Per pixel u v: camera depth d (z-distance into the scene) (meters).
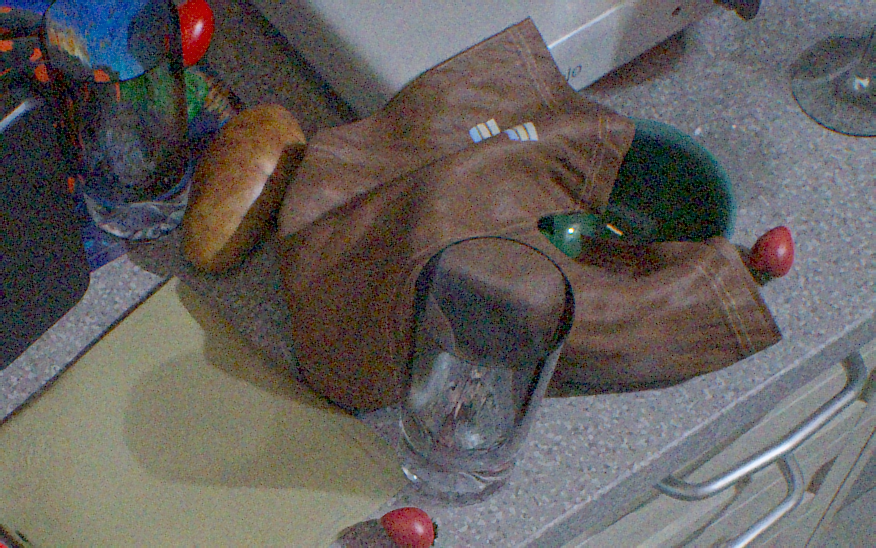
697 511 1.118
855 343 0.863
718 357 0.799
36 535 0.800
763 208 0.876
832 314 0.843
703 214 0.823
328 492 0.804
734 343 0.793
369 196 0.829
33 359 0.859
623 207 0.859
